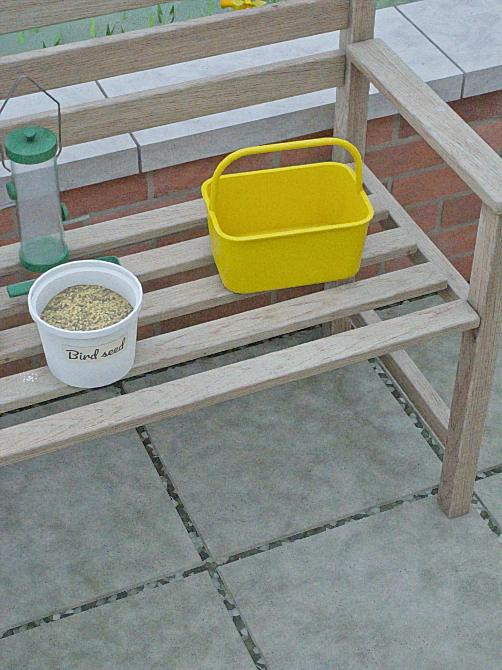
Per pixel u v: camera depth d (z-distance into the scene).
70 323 1.746
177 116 2.014
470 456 2.080
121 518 2.165
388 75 1.969
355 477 2.238
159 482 2.225
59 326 1.744
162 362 1.809
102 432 1.712
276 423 2.331
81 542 2.127
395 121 2.295
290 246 1.857
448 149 1.827
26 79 1.871
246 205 1.971
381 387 2.403
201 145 2.130
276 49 2.312
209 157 2.177
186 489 2.214
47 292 1.770
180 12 3.454
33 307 1.727
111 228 2.021
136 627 2.005
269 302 2.441
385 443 2.298
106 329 1.682
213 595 2.051
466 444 2.056
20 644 1.980
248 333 1.845
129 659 1.962
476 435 2.052
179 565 2.095
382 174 2.356
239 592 2.057
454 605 2.042
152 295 1.903
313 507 2.187
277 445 2.291
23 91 1.881
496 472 2.258
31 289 1.737
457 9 2.428
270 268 1.878
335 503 2.194
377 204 2.075
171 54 1.942
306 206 1.997
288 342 2.491
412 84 1.951
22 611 2.025
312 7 1.990
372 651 1.978
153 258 1.967
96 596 2.048
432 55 2.302
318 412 2.353
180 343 1.827
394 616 2.026
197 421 2.333
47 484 2.219
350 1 2.010
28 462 2.256
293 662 1.962
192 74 2.246
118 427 1.718
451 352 2.475
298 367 1.793
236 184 1.946
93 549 2.117
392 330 1.852
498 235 1.786
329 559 2.107
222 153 2.157
